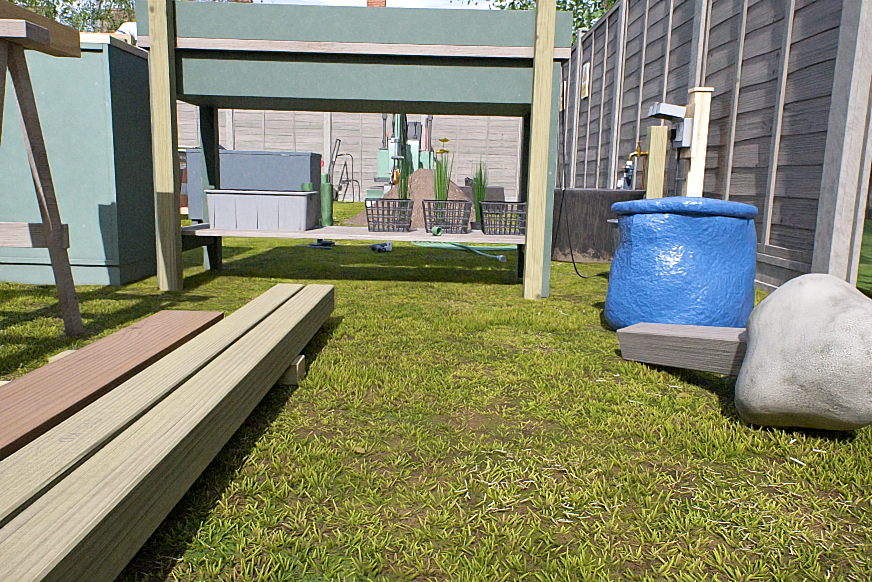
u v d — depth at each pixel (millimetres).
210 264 3024
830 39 2418
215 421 920
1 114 1455
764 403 1145
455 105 2562
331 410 1255
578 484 971
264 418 1201
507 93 2441
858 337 1039
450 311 2190
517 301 2401
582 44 6618
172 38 2372
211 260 3021
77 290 2414
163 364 1097
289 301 1666
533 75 2370
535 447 1105
